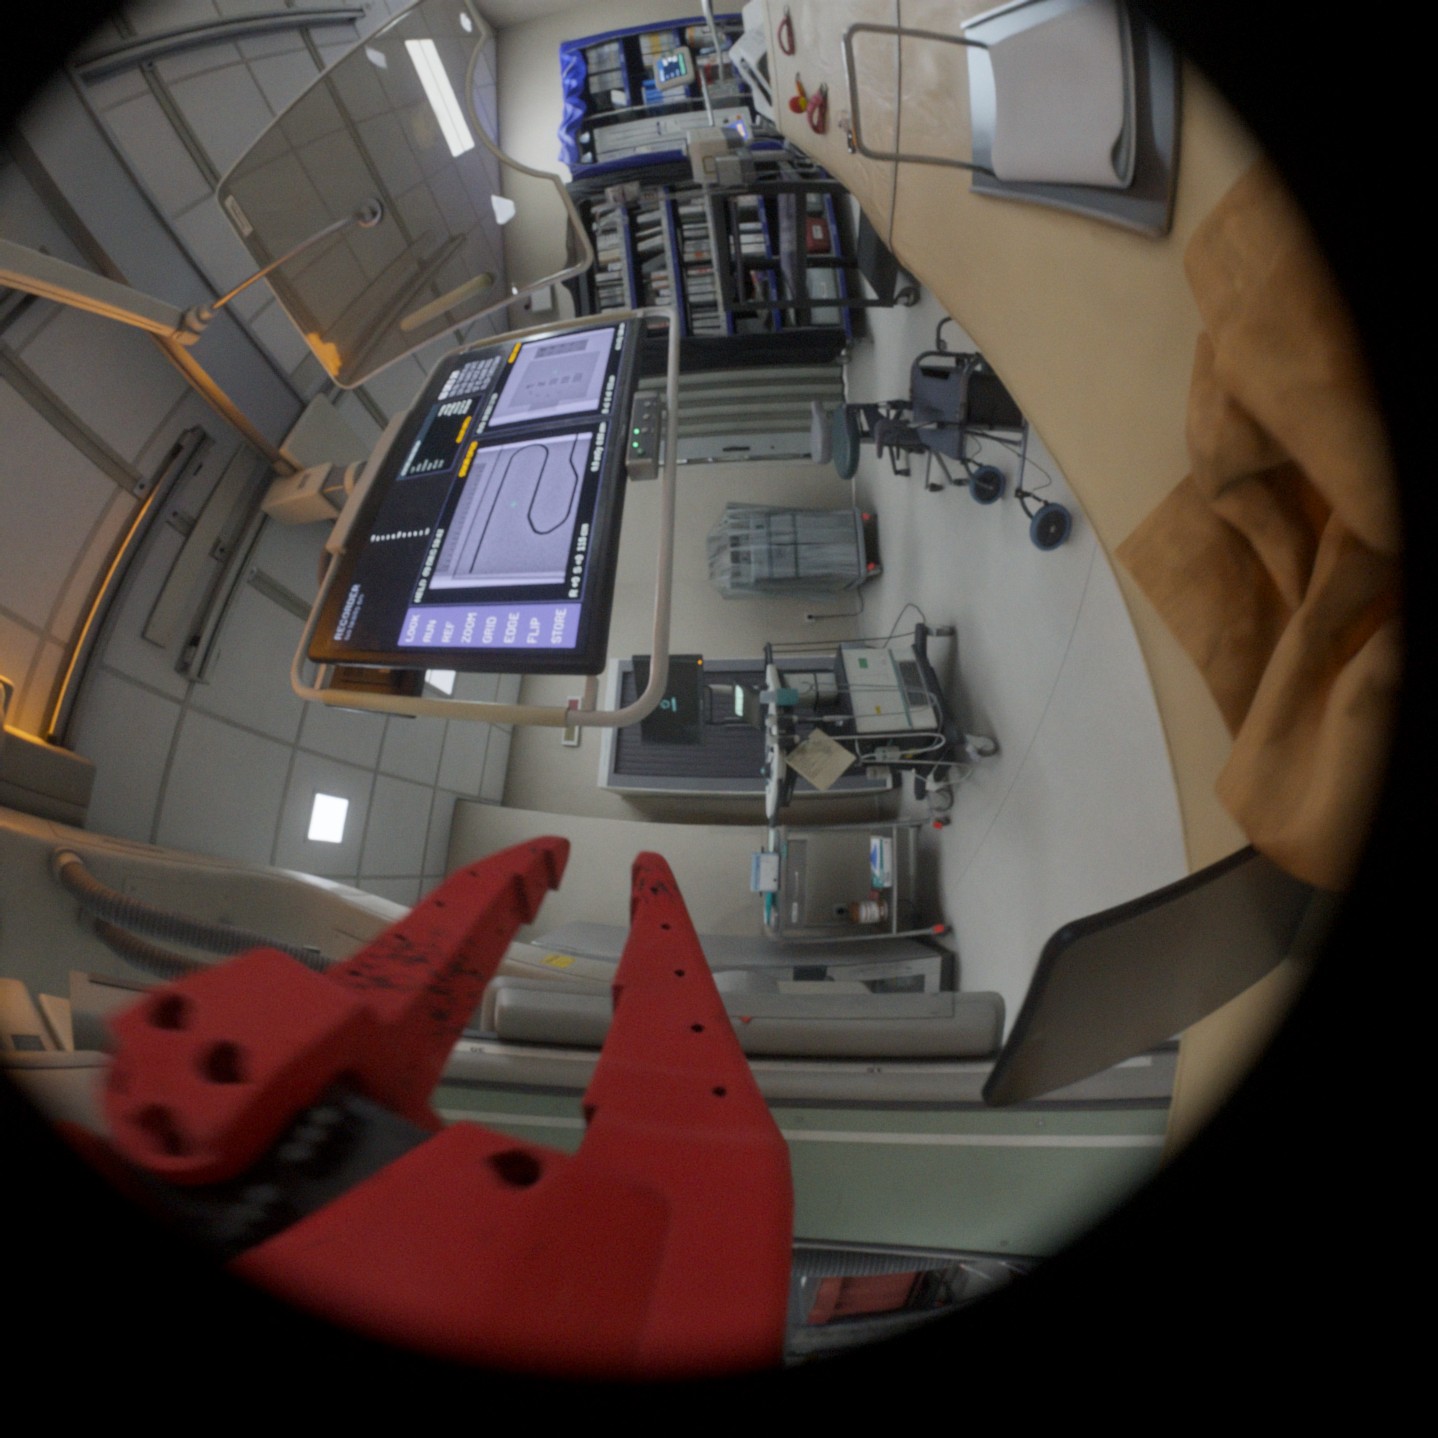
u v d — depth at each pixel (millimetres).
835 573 3145
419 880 2485
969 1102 327
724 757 2891
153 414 1079
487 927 65
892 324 2282
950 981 1409
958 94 192
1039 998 63
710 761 2898
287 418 1444
